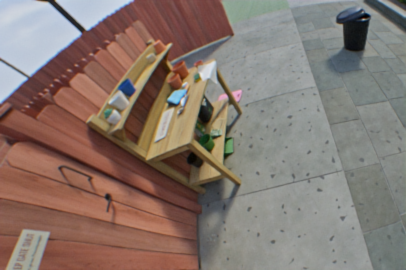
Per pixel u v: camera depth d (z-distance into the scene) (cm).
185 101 114.9
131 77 79.9
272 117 208.3
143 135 93.0
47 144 32.0
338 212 156.0
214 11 276.4
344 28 239.2
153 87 110.5
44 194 29.9
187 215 136.8
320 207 158.6
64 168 39.3
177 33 278.9
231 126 206.4
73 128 44.5
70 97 42.2
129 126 84.7
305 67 252.3
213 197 165.4
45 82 168.6
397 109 207.0
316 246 143.6
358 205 158.1
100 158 58.9
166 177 120.0
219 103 187.9
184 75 132.5
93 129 56.2
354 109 208.1
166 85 121.5
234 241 145.7
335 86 228.4
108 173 63.7
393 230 146.5
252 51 292.9
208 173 145.7
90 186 51.8
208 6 260.9
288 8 413.7
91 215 49.5
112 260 54.1
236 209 159.5
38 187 28.1
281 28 336.2
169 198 116.4
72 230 38.4
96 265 44.7
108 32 189.6
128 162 81.7
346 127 196.5
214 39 334.7
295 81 237.3
